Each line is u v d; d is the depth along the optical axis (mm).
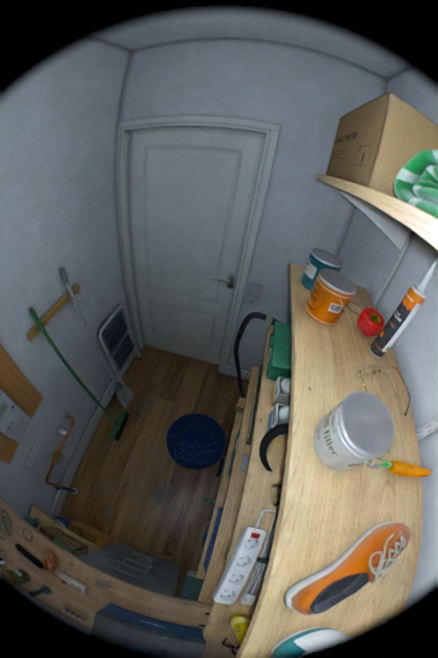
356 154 290
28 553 299
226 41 359
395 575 117
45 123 381
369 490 265
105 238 1256
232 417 1936
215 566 525
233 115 756
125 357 1900
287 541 212
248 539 412
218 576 489
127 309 1877
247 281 1488
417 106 228
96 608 229
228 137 903
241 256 1440
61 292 1005
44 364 967
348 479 284
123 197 1197
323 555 189
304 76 486
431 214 130
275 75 522
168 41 336
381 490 262
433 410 328
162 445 1656
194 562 993
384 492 259
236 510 719
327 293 506
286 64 447
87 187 891
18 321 730
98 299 1397
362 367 472
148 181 1163
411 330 482
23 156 399
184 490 1419
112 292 1557
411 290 375
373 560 130
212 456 1277
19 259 644
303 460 310
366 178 261
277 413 632
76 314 1192
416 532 177
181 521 1233
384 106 143
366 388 428
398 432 350
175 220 1342
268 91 612
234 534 430
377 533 178
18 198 500
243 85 605
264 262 1363
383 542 154
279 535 220
